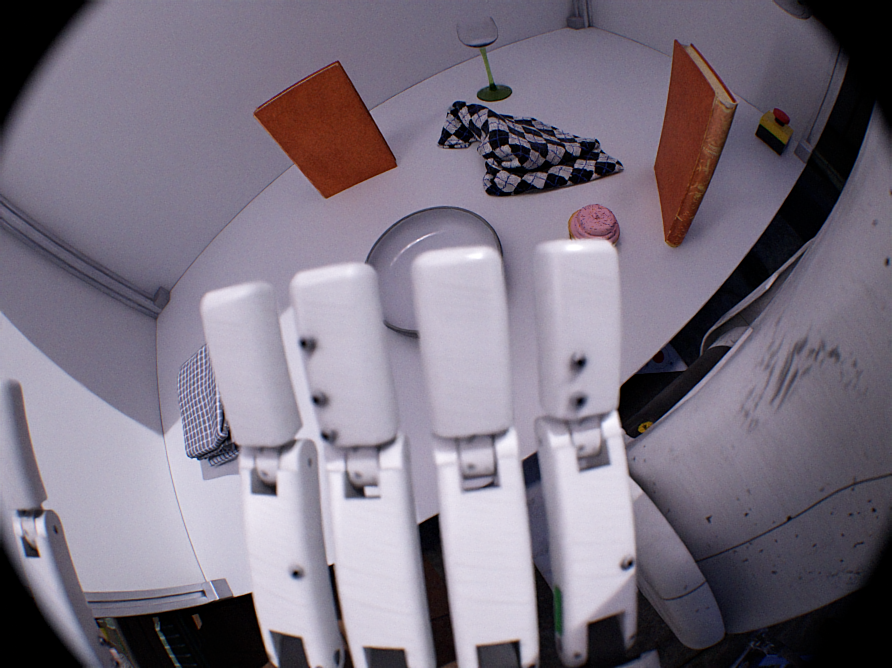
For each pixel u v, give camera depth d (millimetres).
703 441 70
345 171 492
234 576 344
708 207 332
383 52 513
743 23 201
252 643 911
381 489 51
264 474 54
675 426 82
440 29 513
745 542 51
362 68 525
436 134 516
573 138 424
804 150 263
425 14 465
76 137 217
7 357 146
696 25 315
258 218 594
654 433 94
